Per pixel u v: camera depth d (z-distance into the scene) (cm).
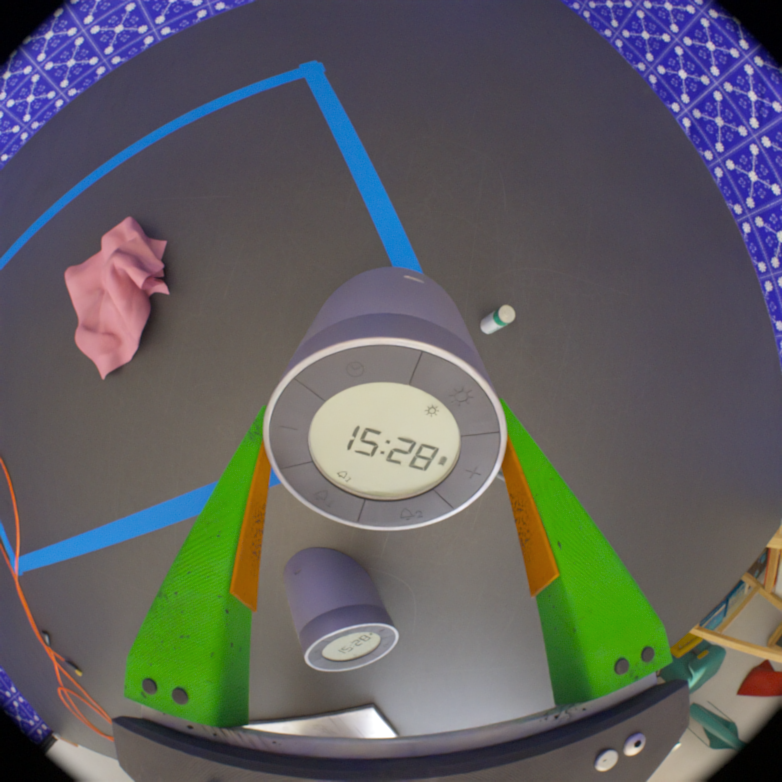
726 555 33.6
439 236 32.2
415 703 30.7
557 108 33.7
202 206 31.0
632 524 32.6
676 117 35.1
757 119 19.1
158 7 23.0
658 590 32.7
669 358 33.3
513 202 32.7
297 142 31.7
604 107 34.3
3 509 27.9
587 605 7.1
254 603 8.9
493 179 32.7
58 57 18.1
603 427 32.6
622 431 32.7
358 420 11.8
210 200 31.1
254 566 9.5
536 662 31.6
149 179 30.7
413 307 12.5
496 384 32.1
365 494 13.4
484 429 11.4
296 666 30.2
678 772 40.7
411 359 10.2
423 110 32.6
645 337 33.2
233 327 30.9
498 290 32.3
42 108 25.7
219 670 5.9
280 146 31.6
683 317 33.7
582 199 33.3
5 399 28.7
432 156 32.4
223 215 31.1
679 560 32.9
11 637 26.0
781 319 32.7
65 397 29.5
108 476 29.7
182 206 30.9
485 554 31.6
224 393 30.7
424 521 13.6
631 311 33.2
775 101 13.0
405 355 10.2
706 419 33.6
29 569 27.9
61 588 28.4
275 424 11.4
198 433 30.5
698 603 33.1
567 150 33.4
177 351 30.6
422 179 32.3
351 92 32.2
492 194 32.6
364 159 32.0
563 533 9.0
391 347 10.0
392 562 31.1
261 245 31.3
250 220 31.3
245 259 31.1
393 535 31.2
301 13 32.4
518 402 32.1
